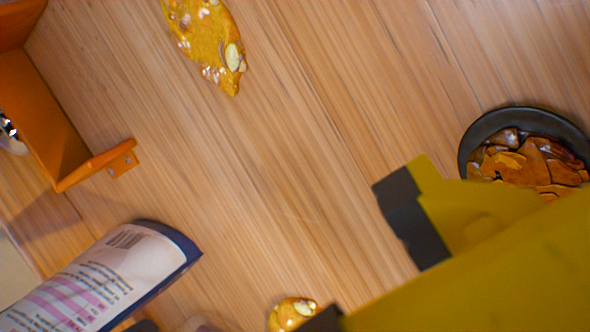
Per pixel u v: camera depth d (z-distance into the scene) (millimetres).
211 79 314
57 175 455
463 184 99
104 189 500
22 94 452
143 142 414
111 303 384
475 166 230
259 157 334
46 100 464
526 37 201
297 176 320
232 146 346
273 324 409
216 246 421
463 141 232
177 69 343
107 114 428
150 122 394
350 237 317
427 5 219
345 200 304
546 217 69
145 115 394
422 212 107
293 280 376
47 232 544
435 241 110
